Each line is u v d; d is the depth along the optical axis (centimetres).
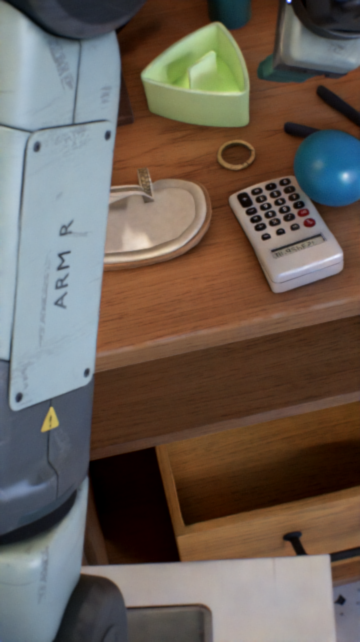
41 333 57.4
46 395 58.8
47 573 60.0
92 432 133.4
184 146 126.1
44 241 56.0
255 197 120.4
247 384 134.9
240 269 117.6
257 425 179.3
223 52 130.0
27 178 54.1
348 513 157.7
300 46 90.7
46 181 55.1
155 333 114.6
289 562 111.0
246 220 118.7
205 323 114.8
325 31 88.3
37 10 51.4
